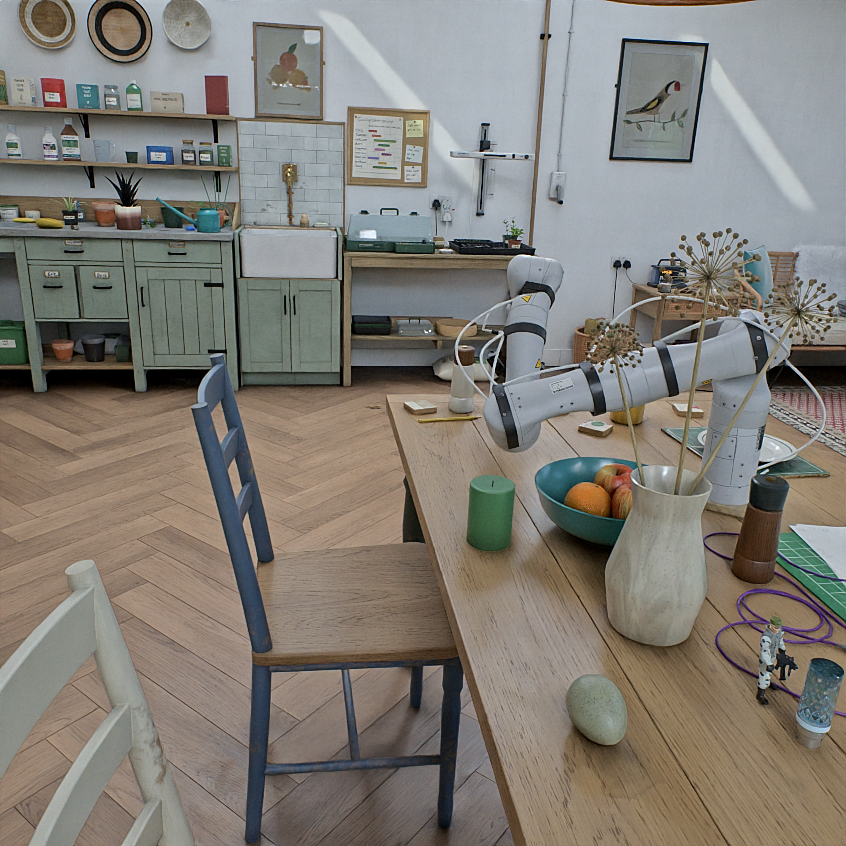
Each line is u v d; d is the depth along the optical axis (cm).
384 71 449.5
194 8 423.6
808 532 124.6
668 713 82.5
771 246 519.1
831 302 512.9
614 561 94.7
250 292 432.0
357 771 170.8
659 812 69.7
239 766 170.9
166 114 424.1
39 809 157.8
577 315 516.4
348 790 165.5
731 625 98.4
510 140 472.4
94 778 71.3
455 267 444.4
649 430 172.1
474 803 163.4
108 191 450.6
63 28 419.2
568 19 453.9
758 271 484.5
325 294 438.2
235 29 431.6
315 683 198.8
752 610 102.6
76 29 421.0
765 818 69.5
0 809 157.4
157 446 354.4
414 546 177.2
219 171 454.7
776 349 88.3
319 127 453.8
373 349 503.2
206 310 424.3
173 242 409.0
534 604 102.0
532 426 126.3
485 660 90.1
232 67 437.8
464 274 496.4
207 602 232.8
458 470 145.5
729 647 94.4
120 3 416.8
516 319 137.0
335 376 460.9
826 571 112.9
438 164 471.3
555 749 76.8
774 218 512.7
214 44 432.7
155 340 426.0
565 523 113.6
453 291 499.2
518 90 463.3
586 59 462.7
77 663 71.6
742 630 98.0
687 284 519.9
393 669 205.5
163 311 421.3
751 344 120.8
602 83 468.6
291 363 457.5
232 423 156.3
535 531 122.4
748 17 467.5
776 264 517.4
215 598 235.1
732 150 493.5
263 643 136.7
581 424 169.9
